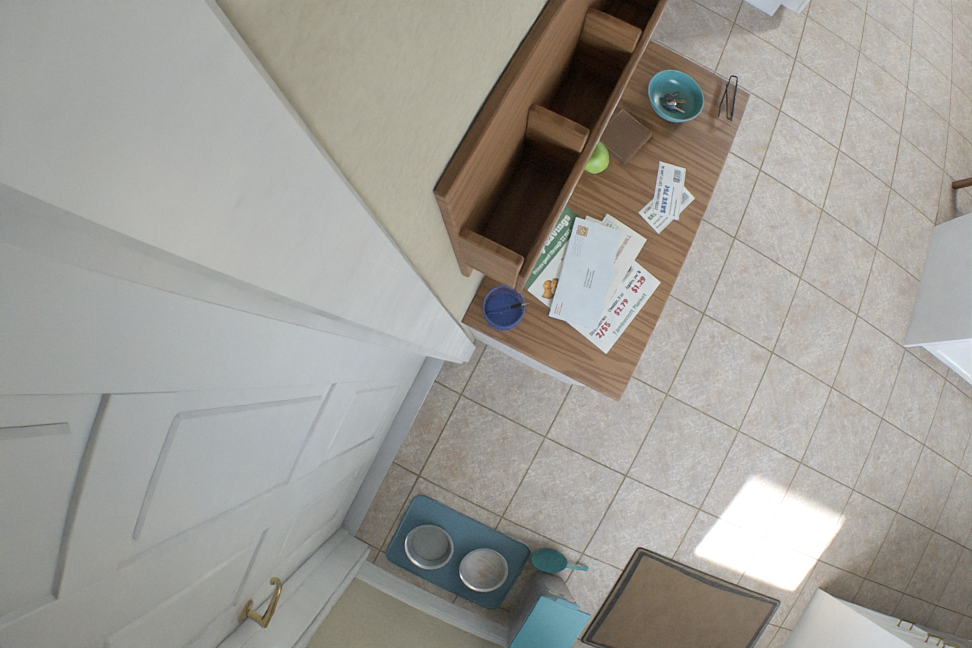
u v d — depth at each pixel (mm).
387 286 406
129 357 343
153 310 352
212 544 671
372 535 1927
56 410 286
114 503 383
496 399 1981
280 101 158
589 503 1942
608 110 646
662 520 1934
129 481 400
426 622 1681
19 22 58
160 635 584
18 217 93
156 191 123
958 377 1984
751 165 2077
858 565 1900
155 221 128
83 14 71
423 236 509
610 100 647
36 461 268
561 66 660
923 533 1908
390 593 1764
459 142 460
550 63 578
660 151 1248
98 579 383
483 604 1897
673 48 2130
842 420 1969
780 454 1957
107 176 102
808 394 1981
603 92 759
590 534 1930
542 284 1214
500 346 1632
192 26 103
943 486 1930
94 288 278
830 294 2023
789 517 1929
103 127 93
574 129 596
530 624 1557
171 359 404
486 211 688
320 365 824
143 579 482
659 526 1931
